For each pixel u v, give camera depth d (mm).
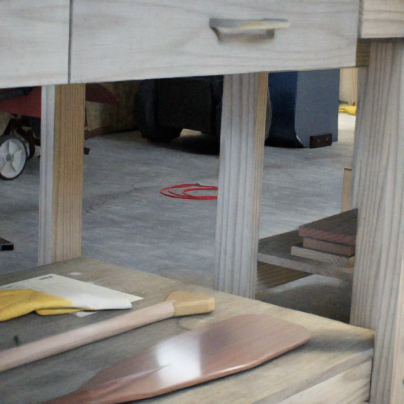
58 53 1138
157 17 1250
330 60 1553
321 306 2746
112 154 4902
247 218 2371
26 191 3992
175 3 1271
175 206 3856
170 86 5085
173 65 1285
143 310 1921
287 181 4446
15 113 4366
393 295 1839
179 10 1278
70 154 2313
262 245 2483
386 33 1665
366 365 1864
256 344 1804
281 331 1876
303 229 2402
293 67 1482
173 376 1641
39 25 1111
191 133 5683
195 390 1641
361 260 2215
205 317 1997
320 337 1916
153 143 5282
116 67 1210
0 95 4275
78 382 1650
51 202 2294
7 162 4158
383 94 2141
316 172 4691
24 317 1946
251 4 1386
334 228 2399
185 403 1589
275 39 1439
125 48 1216
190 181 4343
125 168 4564
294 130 5256
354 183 2872
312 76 5287
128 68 1225
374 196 2180
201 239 3388
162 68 1271
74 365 1721
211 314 2017
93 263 2331
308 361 1791
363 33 1612
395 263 1829
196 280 2926
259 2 1399
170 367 1675
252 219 2375
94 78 1185
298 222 3695
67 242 2347
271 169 4711
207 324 1957
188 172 4542
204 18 1317
